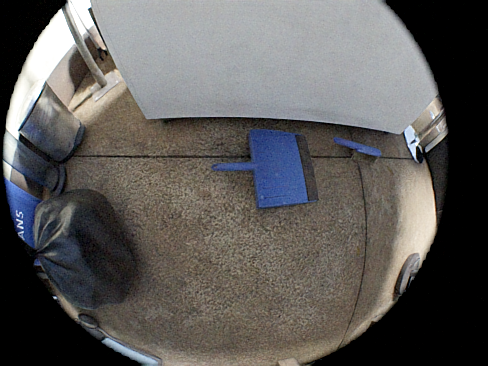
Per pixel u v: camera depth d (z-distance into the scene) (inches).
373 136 24.83
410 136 23.82
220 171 22.42
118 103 27.18
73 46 23.09
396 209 19.26
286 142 23.82
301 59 13.22
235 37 11.76
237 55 13.53
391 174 21.87
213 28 10.94
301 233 19.28
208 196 21.20
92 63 22.93
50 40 13.82
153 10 8.67
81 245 9.44
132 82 15.74
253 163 20.63
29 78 12.17
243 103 19.71
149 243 18.75
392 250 16.34
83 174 21.96
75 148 23.29
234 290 16.67
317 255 18.00
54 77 20.46
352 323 11.52
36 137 14.10
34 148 17.88
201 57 13.71
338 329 11.68
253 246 18.87
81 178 21.69
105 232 13.16
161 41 11.67
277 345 12.17
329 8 7.57
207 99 19.11
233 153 23.35
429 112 32.02
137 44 11.48
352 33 8.98
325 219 19.80
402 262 14.54
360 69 12.45
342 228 19.15
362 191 21.01
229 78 16.17
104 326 11.39
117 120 25.69
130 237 18.87
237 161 22.93
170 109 20.58
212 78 16.17
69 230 9.18
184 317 14.78
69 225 9.56
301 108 19.90
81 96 28.99
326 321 13.18
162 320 14.24
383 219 18.93
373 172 22.13
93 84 30.19
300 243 18.79
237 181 21.93
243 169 20.42
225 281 17.17
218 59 13.98
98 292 9.10
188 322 14.45
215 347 12.45
